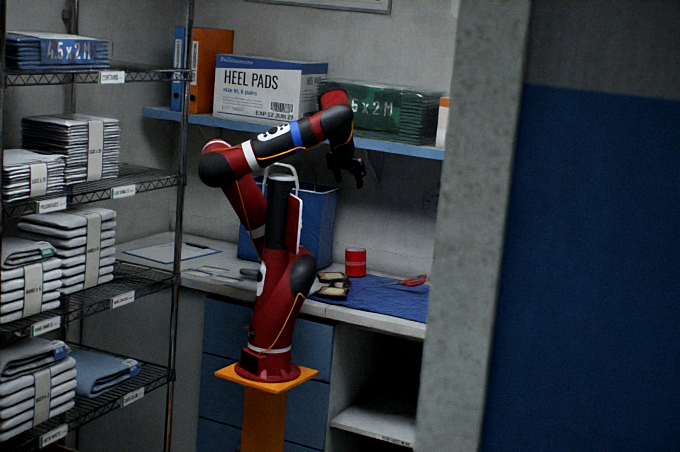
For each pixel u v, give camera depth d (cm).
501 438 54.1
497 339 53.3
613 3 48.5
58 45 288.2
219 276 371.1
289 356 321.4
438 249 53.2
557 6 49.6
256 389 321.4
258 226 328.3
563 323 51.8
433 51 380.8
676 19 47.4
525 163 51.4
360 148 398.8
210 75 399.8
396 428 355.2
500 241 51.8
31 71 274.9
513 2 49.8
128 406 389.9
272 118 382.8
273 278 313.9
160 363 380.7
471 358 53.4
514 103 50.5
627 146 49.2
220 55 387.1
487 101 51.0
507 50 50.2
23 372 297.3
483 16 50.5
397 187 394.7
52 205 286.8
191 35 338.7
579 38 49.4
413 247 395.5
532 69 50.5
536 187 51.3
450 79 379.6
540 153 51.0
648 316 49.9
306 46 402.0
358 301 355.6
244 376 316.3
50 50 285.2
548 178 51.0
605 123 49.5
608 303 50.7
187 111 343.7
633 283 50.0
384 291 371.8
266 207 313.4
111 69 310.5
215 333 366.3
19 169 280.1
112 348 389.1
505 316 53.0
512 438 53.8
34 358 301.7
